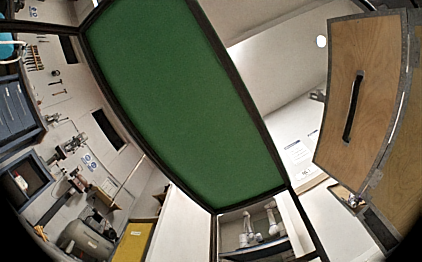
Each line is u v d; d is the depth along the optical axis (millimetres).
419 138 110
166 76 637
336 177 359
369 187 226
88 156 1727
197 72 634
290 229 830
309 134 1861
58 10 1833
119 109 642
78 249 573
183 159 749
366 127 270
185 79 641
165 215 811
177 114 681
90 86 2458
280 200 1191
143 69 627
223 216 3452
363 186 245
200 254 733
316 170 1276
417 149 109
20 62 690
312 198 1008
